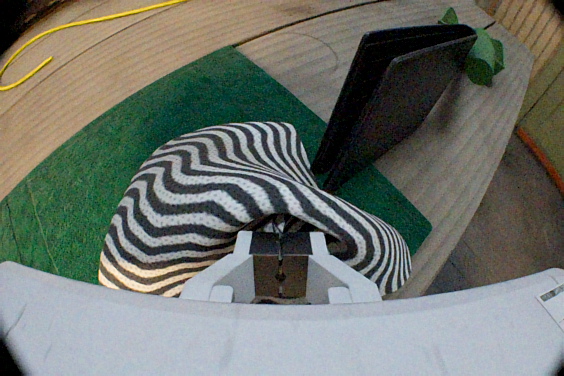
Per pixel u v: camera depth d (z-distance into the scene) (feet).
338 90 0.733
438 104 0.776
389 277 0.432
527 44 3.901
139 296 0.188
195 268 0.395
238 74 0.694
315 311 0.187
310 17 0.913
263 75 0.701
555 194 4.624
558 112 4.102
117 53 0.725
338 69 0.776
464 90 0.845
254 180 0.350
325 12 0.943
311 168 0.563
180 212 0.337
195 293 0.231
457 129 0.740
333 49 0.821
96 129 0.573
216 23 0.826
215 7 0.880
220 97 0.651
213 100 0.644
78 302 0.164
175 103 0.629
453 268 3.551
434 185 0.635
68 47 0.740
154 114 0.609
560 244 4.019
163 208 0.341
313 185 0.552
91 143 0.554
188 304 0.187
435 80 0.460
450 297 0.191
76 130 0.582
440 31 0.422
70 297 0.166
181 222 0.337
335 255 0.412
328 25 0.891
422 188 0.626
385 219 0.562
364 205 0.571
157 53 0.733
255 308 0.189
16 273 0.170
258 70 0.708
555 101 4.029
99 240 0.465
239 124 0.525
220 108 0.637
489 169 0.692
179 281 0.401
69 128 0.583
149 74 0.689
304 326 0.172
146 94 0.634
